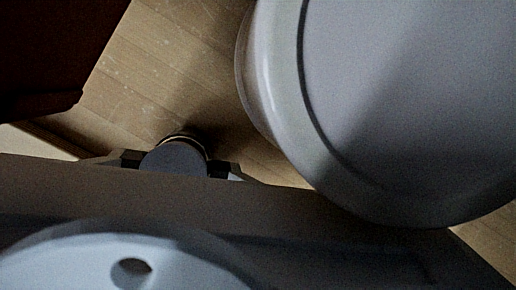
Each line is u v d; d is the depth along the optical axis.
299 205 0.103
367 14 0.072
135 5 0.164
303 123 0.073
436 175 0.082
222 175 0.147
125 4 0.095
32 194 0.078
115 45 0.166
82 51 0.086
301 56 0.072
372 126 0.077
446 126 0.080
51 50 0.071
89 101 0.169
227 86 0.176
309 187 0.193
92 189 0.087
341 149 0.077
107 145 0.174
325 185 0.077
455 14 0.075
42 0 0.059
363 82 0.075
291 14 0.069
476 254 0.095
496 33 0.077
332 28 0.072
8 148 0.153
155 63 0.170
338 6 0.071
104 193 0.086
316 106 0.075
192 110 0.176
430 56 0.076
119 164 0.136
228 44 0.173
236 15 0.171
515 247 0.220
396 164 0.080
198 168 0.132
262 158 0.186
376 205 0.079
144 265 0.066
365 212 0.079
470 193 0.083
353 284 0.069
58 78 0.081
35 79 0.071
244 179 0.138
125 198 0.086
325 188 0.077
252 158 0.185
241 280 0.053
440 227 0.084
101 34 0.091
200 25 0.169
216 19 0.170
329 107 0.075
